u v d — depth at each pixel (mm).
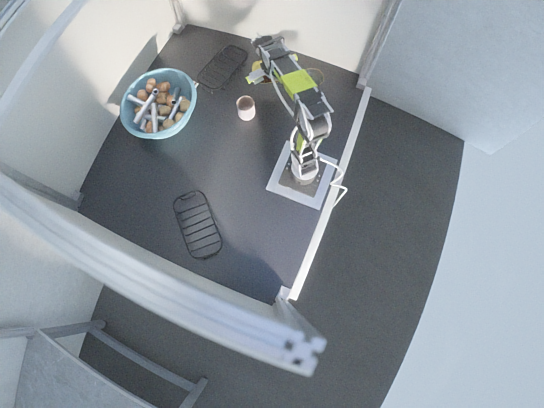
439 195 1973
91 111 1119
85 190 1228
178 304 350
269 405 1654
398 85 1901
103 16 925
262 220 1194
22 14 588
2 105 409
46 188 964
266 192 1220
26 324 1116
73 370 1032
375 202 1965
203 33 1423
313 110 777
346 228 1926
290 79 828
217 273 1146
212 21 1374
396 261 1870
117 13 987
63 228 371
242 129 1286
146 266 360
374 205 1960
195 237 1179
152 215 1200
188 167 1248
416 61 1626
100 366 1697
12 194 385
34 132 855
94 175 1244
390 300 1810
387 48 1644
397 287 1830
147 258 866
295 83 820
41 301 1216
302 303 1817
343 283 1843
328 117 822
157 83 1276
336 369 1709
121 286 354
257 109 1309
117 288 353
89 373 1034
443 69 1568
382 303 1807
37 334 1065
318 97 791
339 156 1255
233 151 1262
